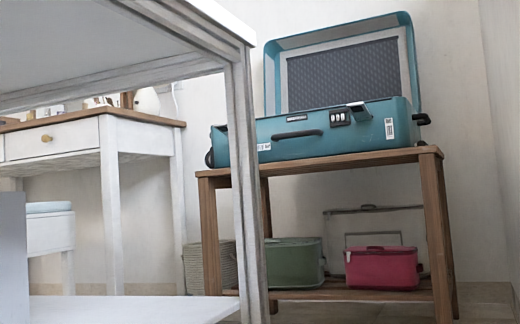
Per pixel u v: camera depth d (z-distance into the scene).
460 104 1.481
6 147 1.659
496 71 1.104
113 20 0.648
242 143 0.765
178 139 1.835
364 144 1.047
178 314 0.702
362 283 1.102
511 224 1.163
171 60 0.826
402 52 1.533
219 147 1.194
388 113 1.029
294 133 1.074
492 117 1.394
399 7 1.571
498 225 1.422
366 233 1.243
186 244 1.640
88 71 0.875
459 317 1.302
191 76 0.838
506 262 1.409
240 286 0.753
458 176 1.473
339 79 1.603
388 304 1.509
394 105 1.026
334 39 1.643
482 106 1.456
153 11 0.547
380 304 1.517
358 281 1.107
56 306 0.838
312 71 1.650
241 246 0.756
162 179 1.919
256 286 0.743
